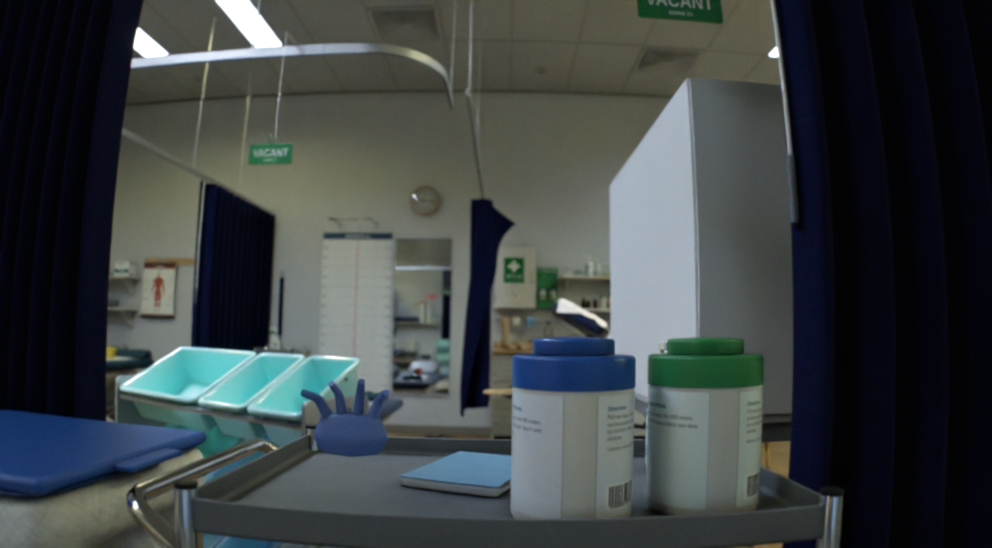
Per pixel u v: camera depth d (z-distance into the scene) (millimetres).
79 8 966
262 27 4814
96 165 954
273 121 6316
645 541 470
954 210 985
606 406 522
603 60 5529
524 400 543
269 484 638
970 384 937
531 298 5912
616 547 469
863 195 963
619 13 4641
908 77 966
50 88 957
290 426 1417
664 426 564
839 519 467
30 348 895
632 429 550
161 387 1854
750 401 544
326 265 6148
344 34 5038
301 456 798
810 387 936
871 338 935
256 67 5626
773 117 1286
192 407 1575
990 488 879
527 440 536
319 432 577
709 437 536
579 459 513
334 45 2528
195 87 6021
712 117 1285
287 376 1608
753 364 549
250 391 1721
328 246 6168
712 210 1264
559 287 6128
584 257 6158
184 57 2530
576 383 519
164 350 6066
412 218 6202
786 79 1013
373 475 715
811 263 954
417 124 6303
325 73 5847
